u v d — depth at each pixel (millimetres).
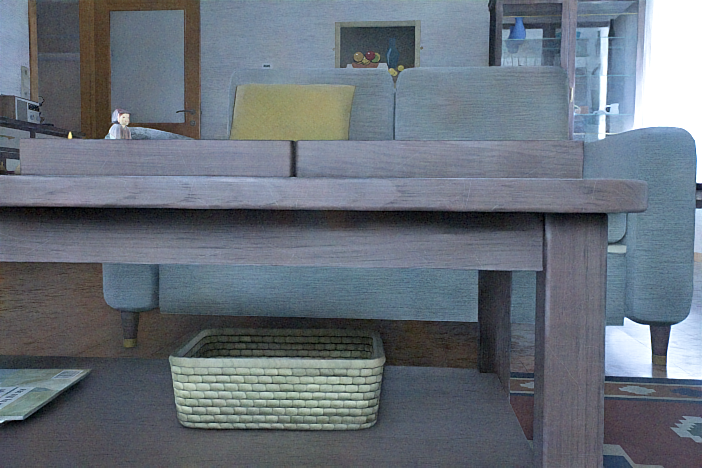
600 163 1991
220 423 759
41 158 589
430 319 1782
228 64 5875
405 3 5706
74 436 742
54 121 7486
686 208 1692
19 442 725
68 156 588
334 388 752
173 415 812
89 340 2002
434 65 5707
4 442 725
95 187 519
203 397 755
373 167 569
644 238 1709
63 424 780
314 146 572
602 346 518
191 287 1838
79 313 2455
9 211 569
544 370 524
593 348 518
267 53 5838
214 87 5896
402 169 568
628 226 1747
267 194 506
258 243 550
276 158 575
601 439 521
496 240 531
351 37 5748
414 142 566
